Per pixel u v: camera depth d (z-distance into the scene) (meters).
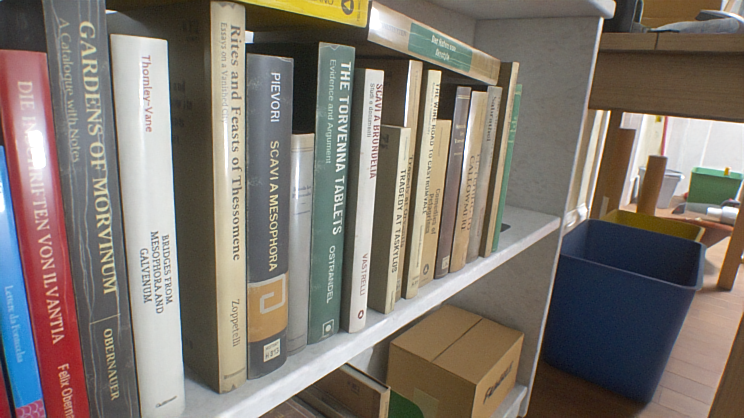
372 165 0.341
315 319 0.347
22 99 0.165
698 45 0.692
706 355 1.170
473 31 0.830
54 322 0.191
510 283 0.870
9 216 0.170
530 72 0.781
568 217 1.803
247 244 0.278
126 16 0.289
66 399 0.202
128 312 0.227
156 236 0.230
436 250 0.481
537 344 0.854
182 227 0.284
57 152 0.188
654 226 1.558
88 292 0.208
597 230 1.306
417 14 0.686
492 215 0.551
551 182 0.788
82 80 0.187
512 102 0.522
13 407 0.190
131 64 0.203
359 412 0.483
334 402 0.502
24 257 0.177
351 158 0.339
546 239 0.811
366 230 0.353
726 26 0.757
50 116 0.174
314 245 0.329
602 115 1.907
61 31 0.177
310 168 0.307
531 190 0.814
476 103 0.461
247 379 0.305
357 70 0.321
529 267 0.840
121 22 0.295
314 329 0.349
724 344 1.231
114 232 0.212
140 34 0.280
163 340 0.247
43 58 0.167
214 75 0.235
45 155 0.175
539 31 0.759
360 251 0.354
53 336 0.192
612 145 1.787
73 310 0.196
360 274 0.361
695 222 1.674
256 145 0.263
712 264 1.875
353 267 0.356
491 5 0.686
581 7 0.646
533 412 0.918
